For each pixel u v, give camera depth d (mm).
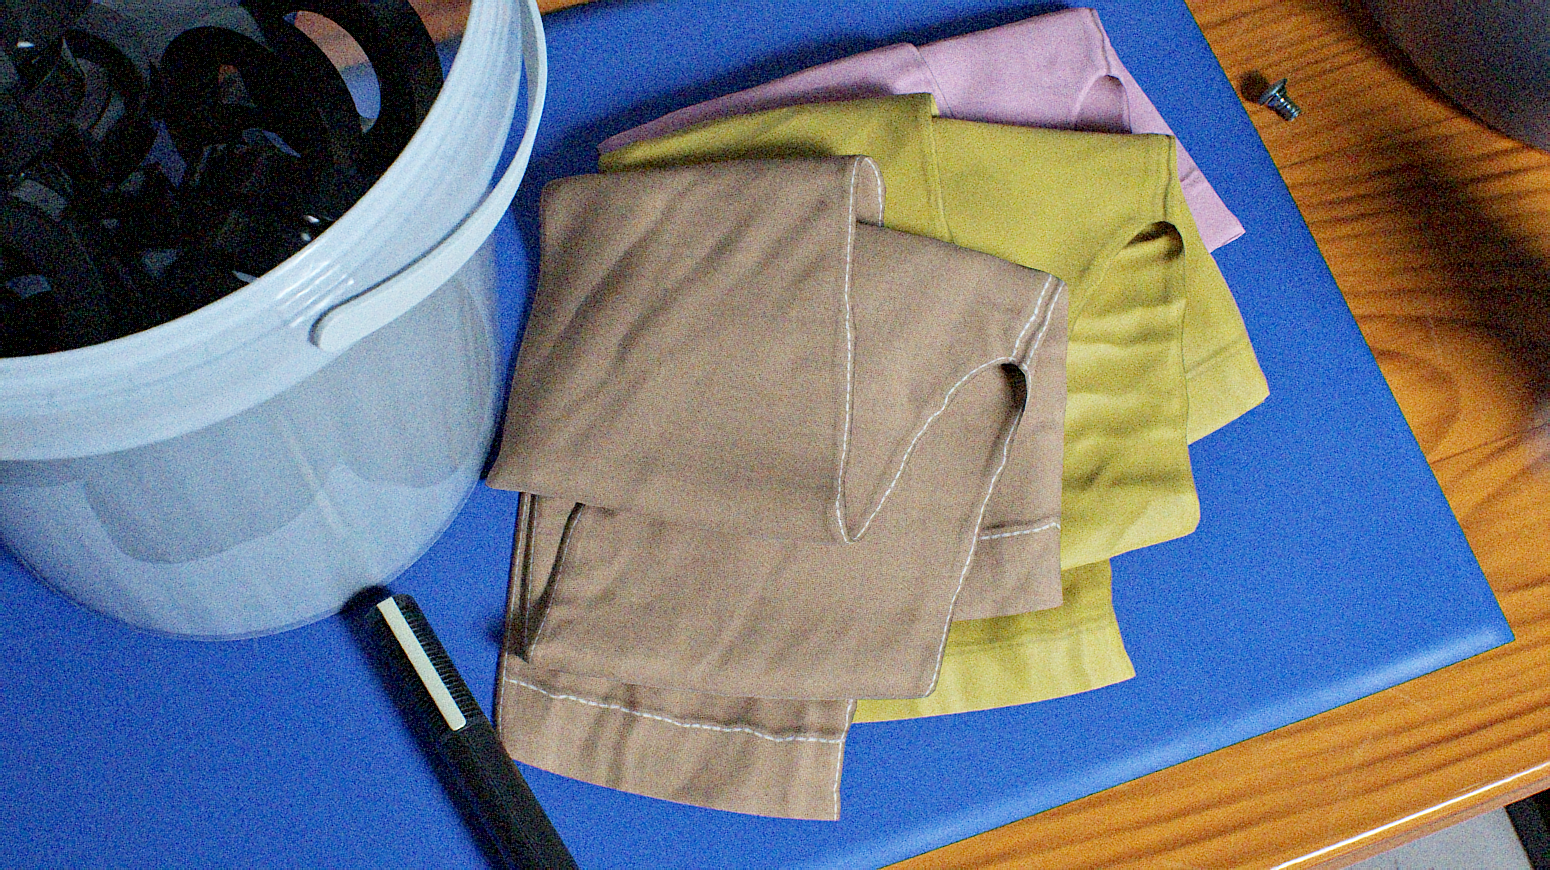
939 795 583
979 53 671
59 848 571
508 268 654
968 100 665
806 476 587
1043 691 595
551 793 581
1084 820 582
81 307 475
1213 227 654
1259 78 693
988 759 588
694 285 614
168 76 576
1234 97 687
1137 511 605
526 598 602
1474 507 625
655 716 589
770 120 641
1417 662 601
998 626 602
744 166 622
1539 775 591
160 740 586
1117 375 620
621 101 682
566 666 584
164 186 575
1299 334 648
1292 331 648
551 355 629
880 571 589
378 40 550
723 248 615
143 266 537
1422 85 693
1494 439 635
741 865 573
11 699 590
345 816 577
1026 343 595
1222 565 614
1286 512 622
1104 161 638
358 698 592
